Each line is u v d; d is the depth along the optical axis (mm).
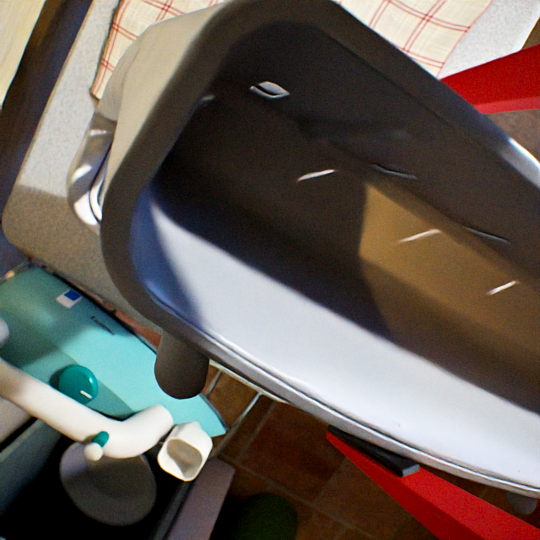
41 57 612
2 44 534
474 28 455
